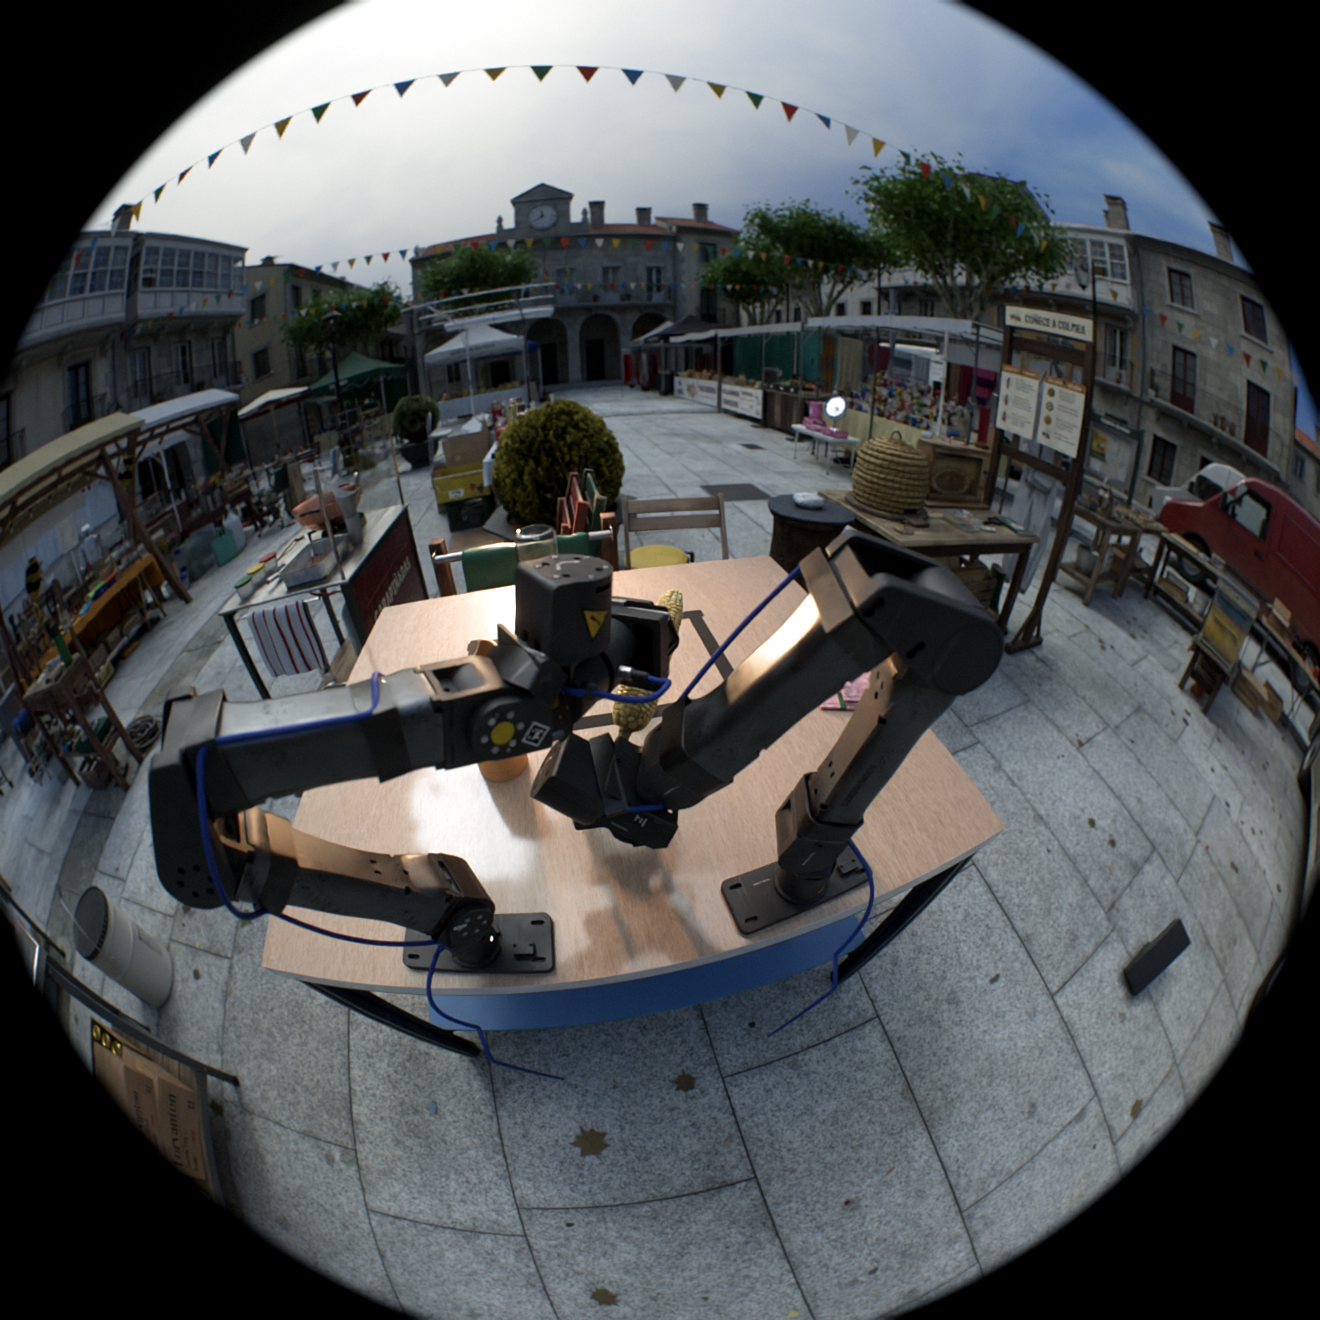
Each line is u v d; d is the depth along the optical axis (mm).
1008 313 1615
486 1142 586
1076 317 1163
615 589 1126
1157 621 2506
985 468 2008
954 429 4068
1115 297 3424
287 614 1148
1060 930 887
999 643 239
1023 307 1485
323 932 243
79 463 1474
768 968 863
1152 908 746
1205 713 1436
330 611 1974
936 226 5837
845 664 281
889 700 300
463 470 3967
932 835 529
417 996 927
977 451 1934
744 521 3850
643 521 1777
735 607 1043
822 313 13829
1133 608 2699
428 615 1055
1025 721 1739
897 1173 426
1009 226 4607
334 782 237
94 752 1036
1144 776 1273
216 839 162
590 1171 551
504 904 482
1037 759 1536
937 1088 620
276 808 1407
